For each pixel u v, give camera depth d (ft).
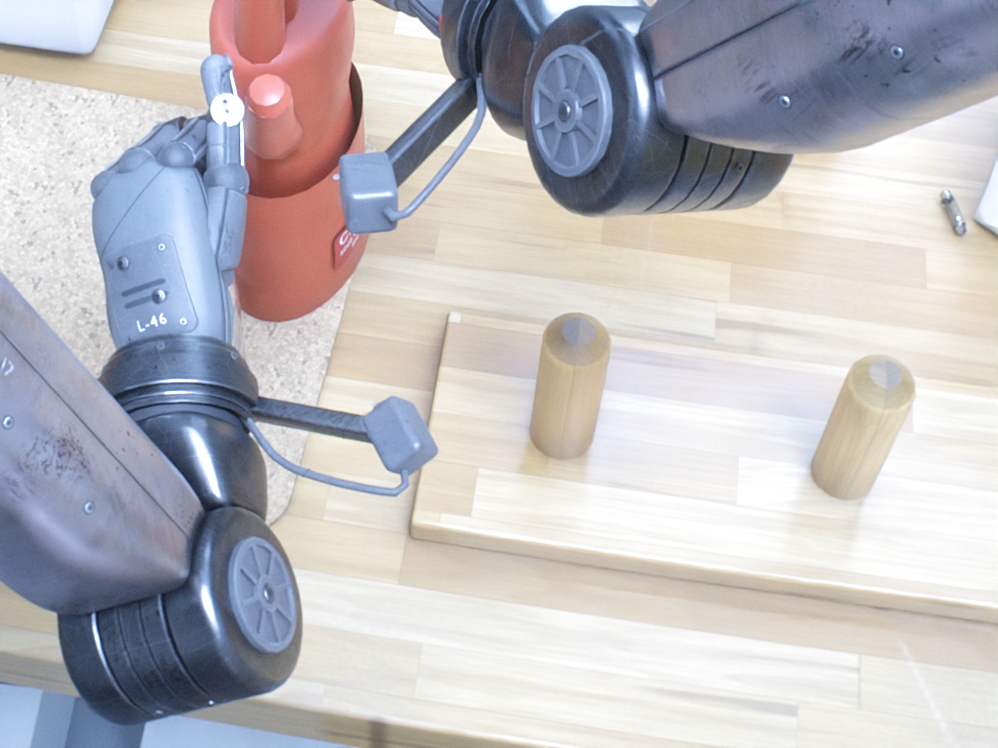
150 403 2.068
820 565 2.686
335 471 2.859
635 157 1.672
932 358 3.021
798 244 3.191
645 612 2.692
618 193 1.696
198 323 2.173
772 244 3.191
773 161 1.759
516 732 2.557
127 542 1.811
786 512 2.750
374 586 2.718
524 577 2.732
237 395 2.117
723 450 2.828
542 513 2.746
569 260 3.161
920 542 2.714
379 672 2.620
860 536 2.721
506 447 2.828
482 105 1.942
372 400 2.953
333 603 2.697
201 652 1.871
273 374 2.972
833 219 3.232
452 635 2.663
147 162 2.235
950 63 1.360
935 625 2.677
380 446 2.078
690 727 2.564
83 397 1.823
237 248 2.234
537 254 3.169
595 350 2.609
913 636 2.664
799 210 3.246
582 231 3.207
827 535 2.722
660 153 1.680
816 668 2.628
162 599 1.900
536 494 2.770
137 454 1.877
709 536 2.721
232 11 2.649
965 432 2.852
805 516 2.745
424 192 1.861
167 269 2.180
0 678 2.723
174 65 3.476
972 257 3.174
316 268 2.980
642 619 2.684
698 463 2.811
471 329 2.986
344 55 2.720
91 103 3.388
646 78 1.670
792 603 2.703
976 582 2.665
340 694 2.595
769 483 2.786
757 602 2.704
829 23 1.447
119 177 2.240
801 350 3.032
